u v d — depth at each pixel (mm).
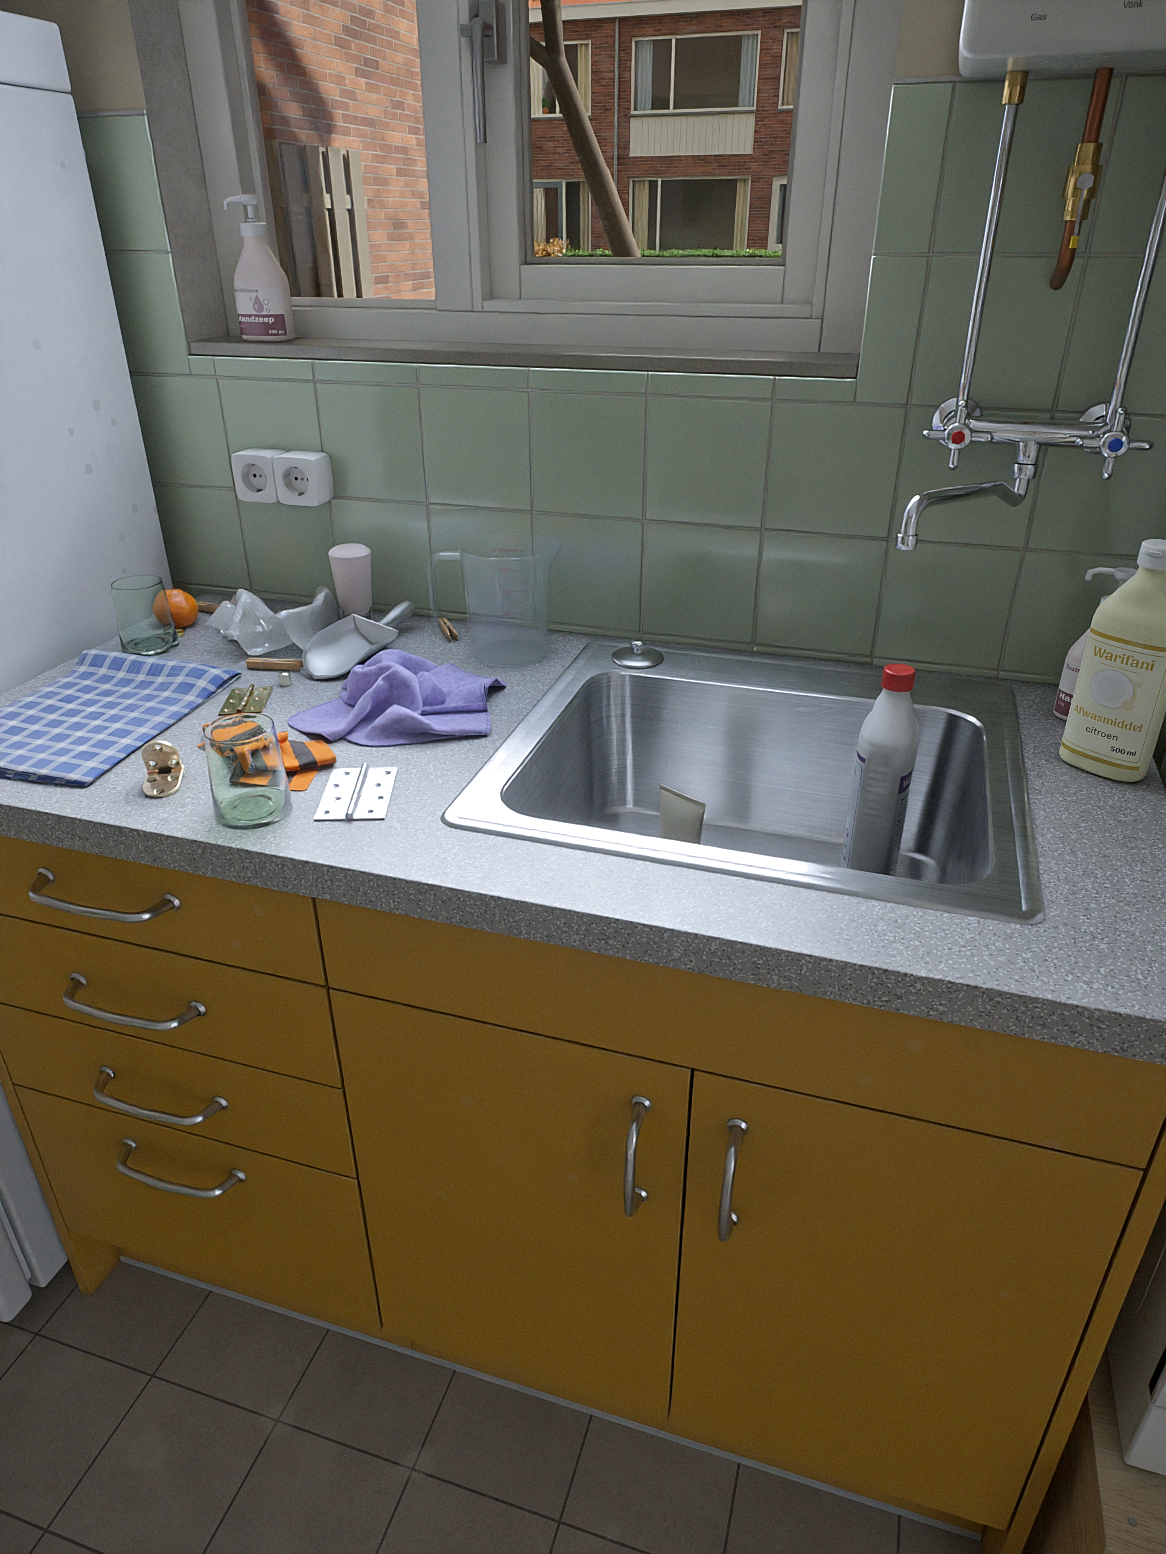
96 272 1311
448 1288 1216
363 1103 1102
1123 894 851
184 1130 1233
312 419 1380
